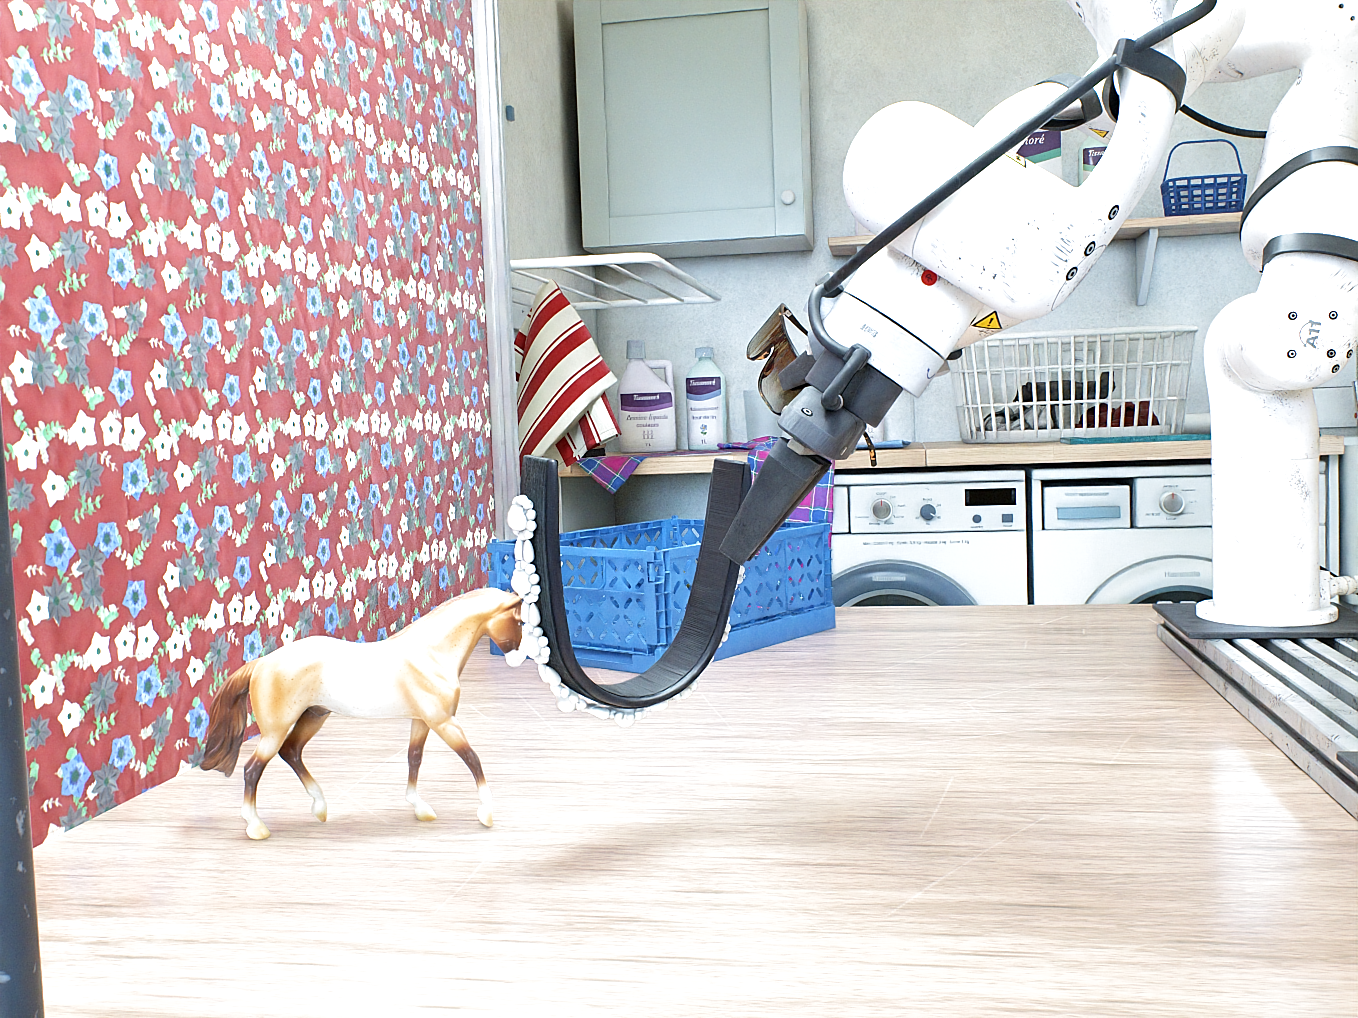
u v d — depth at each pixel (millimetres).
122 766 923
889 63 3357
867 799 867
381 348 1398
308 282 1230
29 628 830
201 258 1044
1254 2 1193
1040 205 655
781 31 3104
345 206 1316
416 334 1498
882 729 1054
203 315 1045
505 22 2770
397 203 1452
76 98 891
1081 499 2781
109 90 928
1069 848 757
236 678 838
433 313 1554
